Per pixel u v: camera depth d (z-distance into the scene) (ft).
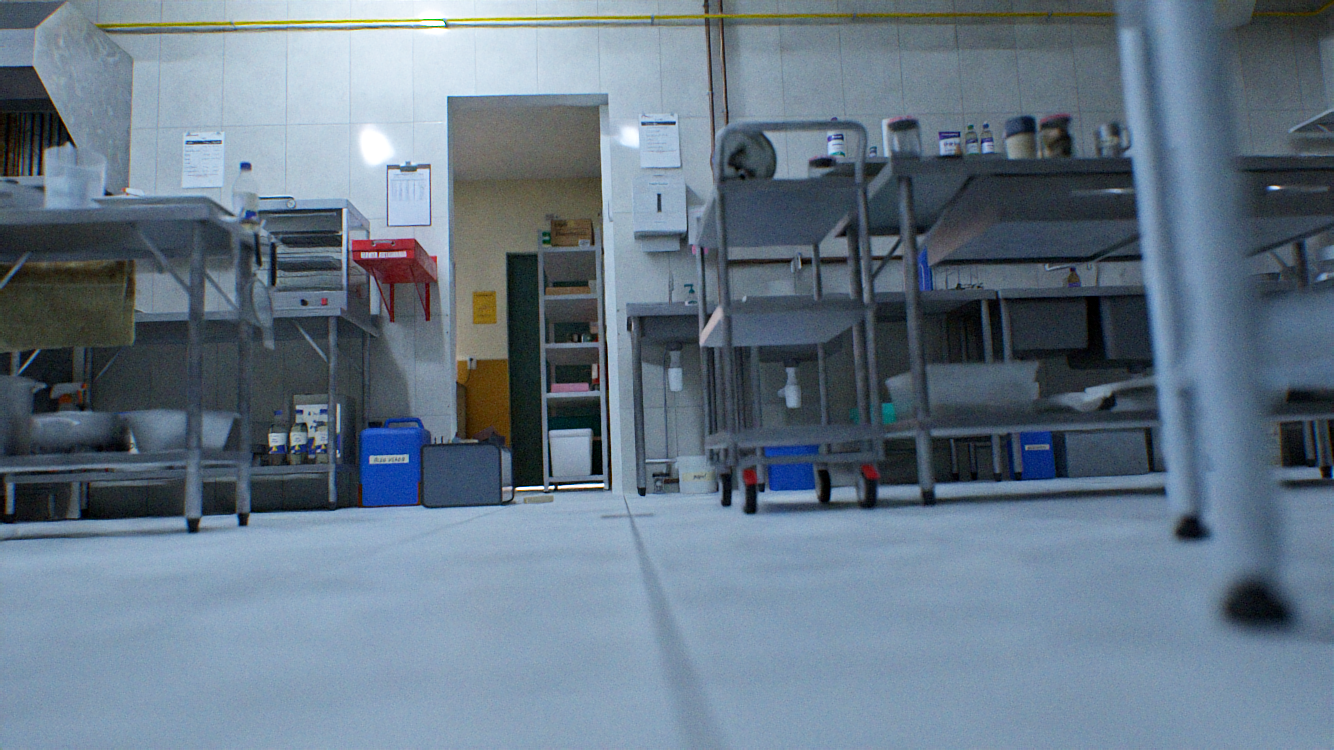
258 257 8.185
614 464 14.780
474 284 25.248
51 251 8.707
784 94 15.182
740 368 14.320
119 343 8.939
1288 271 9.196
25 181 13.409
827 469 8.615
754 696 1.454
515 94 14.916
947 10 15.534
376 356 14.279
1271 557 1.771
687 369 14.536
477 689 1.578
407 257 12.841
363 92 14.774
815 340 8.782
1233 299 1.834
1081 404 7.211
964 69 15.422
